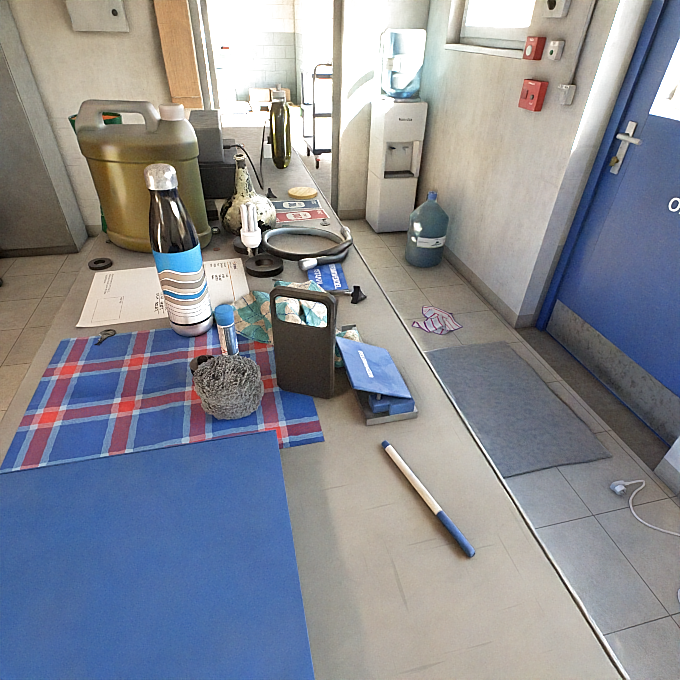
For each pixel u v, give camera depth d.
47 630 0.325
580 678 0.353
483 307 2.631
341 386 0.629
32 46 2.612
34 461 0.510
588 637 0.377
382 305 0.813
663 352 1.741
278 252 0.918
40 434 0.543
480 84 2.482
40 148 2.665
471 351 2.257
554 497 1.577
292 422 0.569
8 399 1.911
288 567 0.366
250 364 0.562
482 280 2.713
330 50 7.649
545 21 1.940
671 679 1.142
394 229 3.507
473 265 2.797
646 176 1.722
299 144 5.987
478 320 2.513
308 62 7.182
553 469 1.677
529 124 2.123
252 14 7.660
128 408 0.583
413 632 0.377
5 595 0.343
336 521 0.459
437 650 0.367
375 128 3.193
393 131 3.050
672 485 1.604
